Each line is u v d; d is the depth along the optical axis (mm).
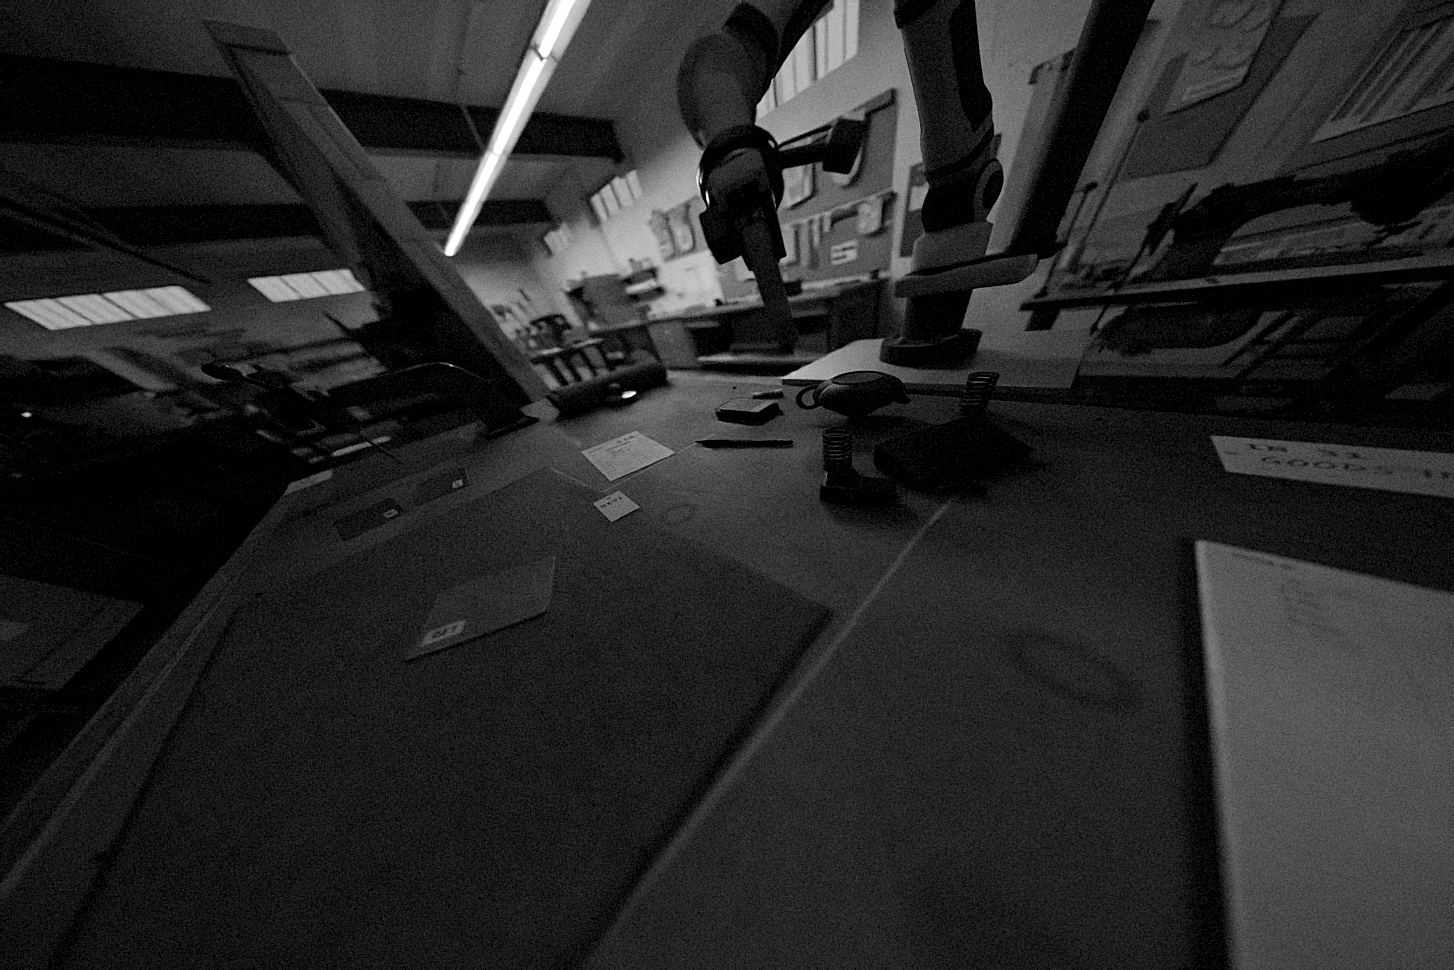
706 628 195
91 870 148
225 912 127
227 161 2487
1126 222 1645
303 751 176
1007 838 108
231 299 4310
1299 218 1370
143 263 3049
